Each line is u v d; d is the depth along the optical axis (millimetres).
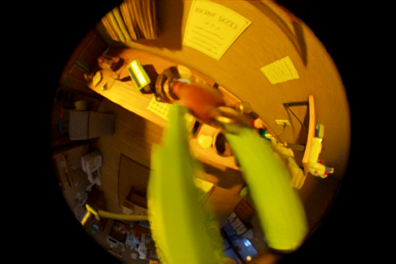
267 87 328
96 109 872
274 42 108
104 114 762
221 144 624
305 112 246
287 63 142
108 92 335
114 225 694
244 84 415
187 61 420
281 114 432
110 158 1060
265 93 377
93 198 545
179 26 177
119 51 287
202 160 1527
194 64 430
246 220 1414
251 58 233
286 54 115
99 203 647
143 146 1241
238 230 1378
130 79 374
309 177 762
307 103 194
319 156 338
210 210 1761
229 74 400
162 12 91
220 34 184
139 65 319
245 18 79
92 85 260
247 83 393
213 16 110
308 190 622
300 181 431
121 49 288
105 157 1020
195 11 96
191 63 429
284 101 322
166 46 318
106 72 293
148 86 374
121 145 1124
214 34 192
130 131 1157
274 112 470
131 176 1207
